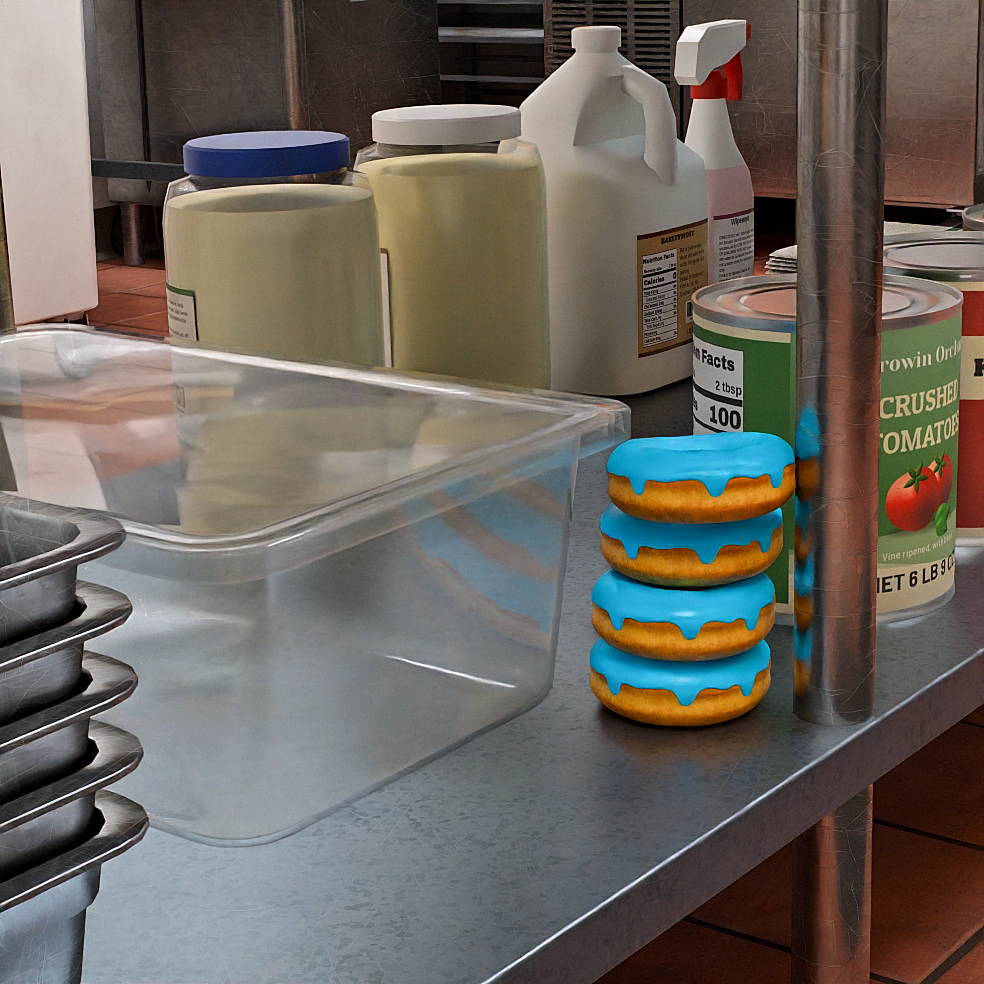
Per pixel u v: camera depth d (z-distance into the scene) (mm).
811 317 1023
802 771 1023
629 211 1727
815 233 1011
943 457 1218
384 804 997
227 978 841
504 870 926
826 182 1001
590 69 1755
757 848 994
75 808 728
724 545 1046
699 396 1242
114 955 862
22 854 713
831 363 1023
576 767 1032
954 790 1600
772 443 1043
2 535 753
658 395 1785
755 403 1197
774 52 3627
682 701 1061
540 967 860
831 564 1050
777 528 1074
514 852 943
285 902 903
